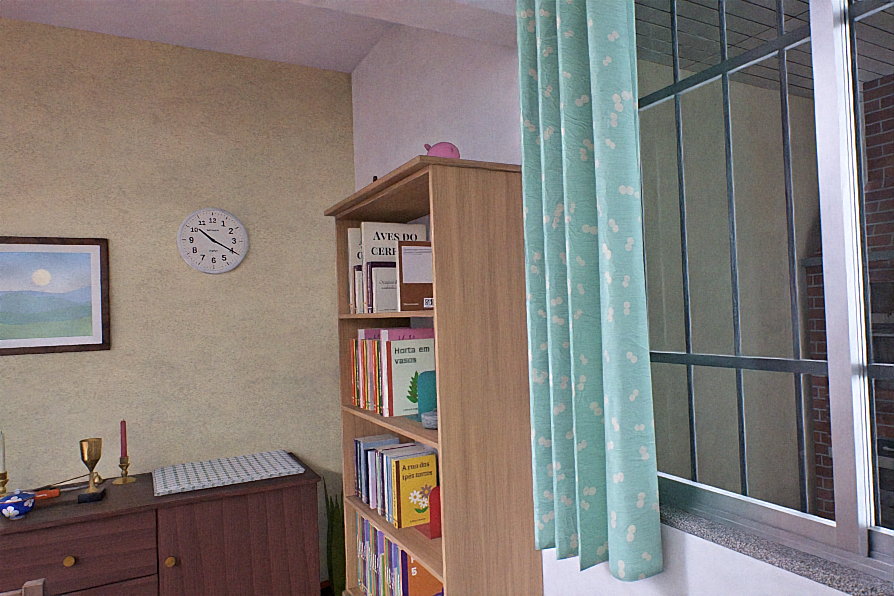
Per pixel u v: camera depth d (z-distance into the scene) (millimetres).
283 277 2650
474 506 1475
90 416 2285
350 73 2833
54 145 2261
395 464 1790
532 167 1281
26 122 2222
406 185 1619
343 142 2804
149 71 2425
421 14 1421
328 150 2769
